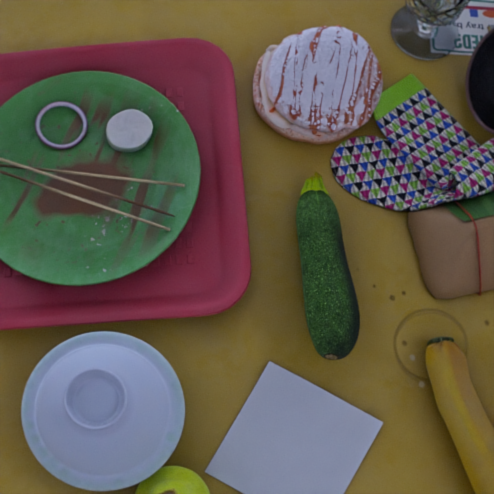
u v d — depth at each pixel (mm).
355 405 1003
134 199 1043
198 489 932
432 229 1020
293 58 1040
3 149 1049
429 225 1023
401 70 1100
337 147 1071
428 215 1026
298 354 1015
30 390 942
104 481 921
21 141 1057
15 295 1022
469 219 992
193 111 1077
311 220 1009
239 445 990
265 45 1106
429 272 1024
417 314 1028
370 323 1025
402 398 1005
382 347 1018
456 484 983
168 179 1044
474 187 1016
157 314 1000
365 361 1014
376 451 991
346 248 1045
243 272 1012
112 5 1119
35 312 1007
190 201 1025
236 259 1019
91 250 1027
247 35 1109
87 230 1034
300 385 1001
